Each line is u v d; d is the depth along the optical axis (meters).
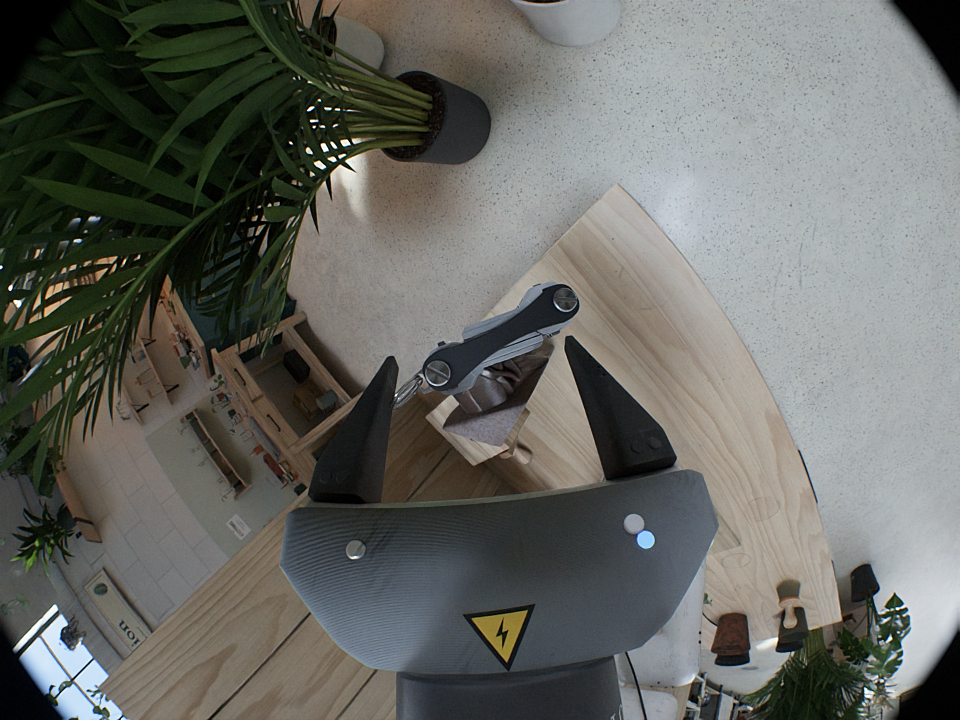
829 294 0.735
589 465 0.567
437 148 0.956
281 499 2.028
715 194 0.844
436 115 0.877
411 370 2.054
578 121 0.950
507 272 1.410
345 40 0.841
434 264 1.576
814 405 0.920
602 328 0.436
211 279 1.937
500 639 0.054
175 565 1.269
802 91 0.465
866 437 0.782
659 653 0.313
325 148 1.524
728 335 0.346
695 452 0.444
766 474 0.387
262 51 0.333
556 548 0.069
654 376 0.428
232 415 2.047
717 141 0.746
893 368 0.621
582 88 0.872
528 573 0.065
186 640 0.214
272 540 0.388
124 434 1.422
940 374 0.433
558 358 0.495
